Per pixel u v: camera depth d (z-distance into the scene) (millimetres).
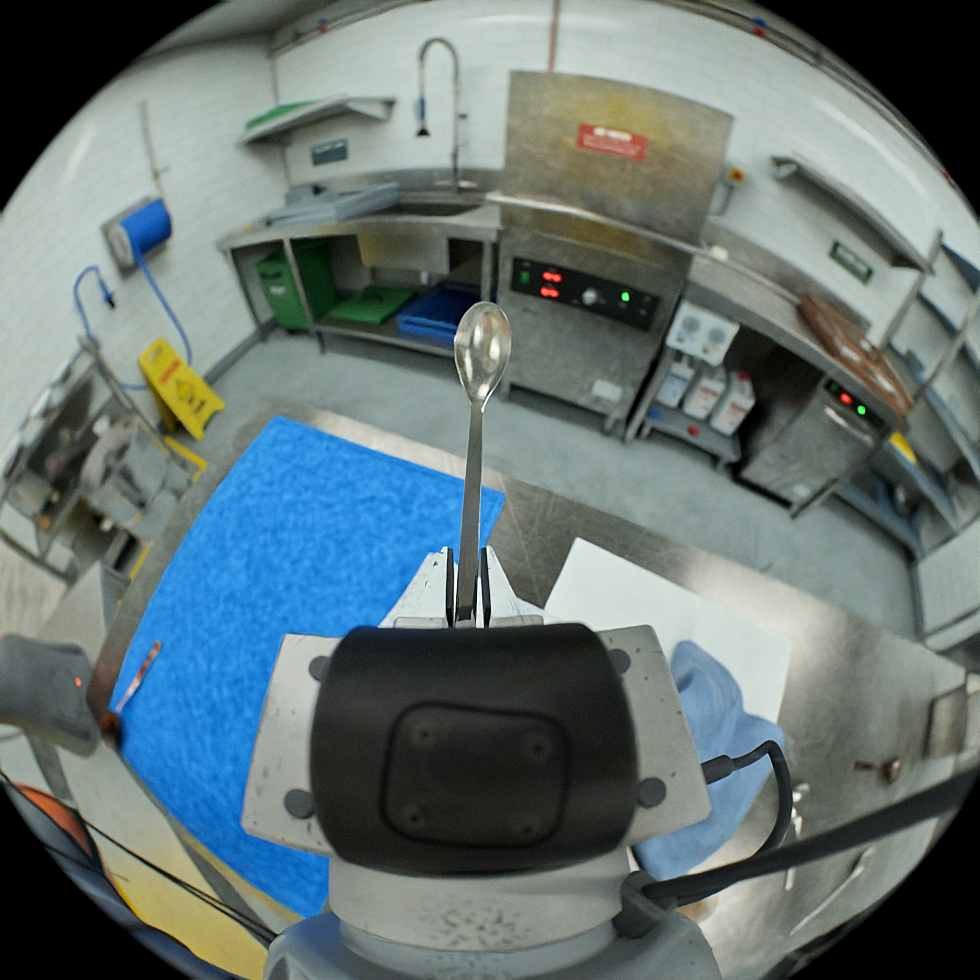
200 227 1116
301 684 57
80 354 748
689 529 1358
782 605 293
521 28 457
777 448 1184
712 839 146
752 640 274
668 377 1446
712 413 1533
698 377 1423
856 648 251
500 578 109
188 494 341
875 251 565
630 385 1274
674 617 291
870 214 372
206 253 1270
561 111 527
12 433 448
